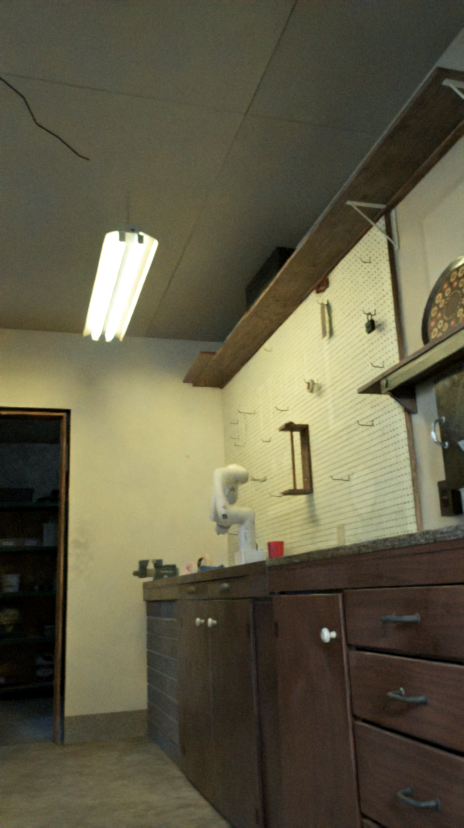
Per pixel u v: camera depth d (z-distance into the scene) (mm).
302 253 3097
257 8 2239
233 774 2523
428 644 1343
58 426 6566
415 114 2228
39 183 3110
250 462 4337
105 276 3409
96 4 2201
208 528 4763
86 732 4243
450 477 2119
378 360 2782
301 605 1957
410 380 2489
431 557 1341
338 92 2625
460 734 1240
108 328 4061
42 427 6578
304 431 3458
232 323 4788
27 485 7104
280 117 2746
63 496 4548
